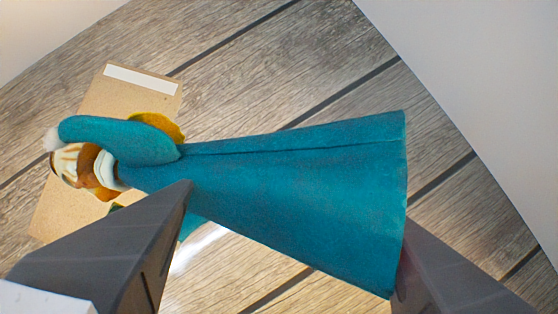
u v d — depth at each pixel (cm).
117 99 43.5
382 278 8.7
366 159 8.7
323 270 10.3
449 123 40.7
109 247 7.0
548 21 21.4
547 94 25.1
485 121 34.7
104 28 46.6
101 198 14.8
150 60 44.9
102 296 5.7
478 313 6.3
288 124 41.7
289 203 9.2
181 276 37.9
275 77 43.3
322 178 8.7
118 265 6.5
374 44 43.7
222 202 11.0
